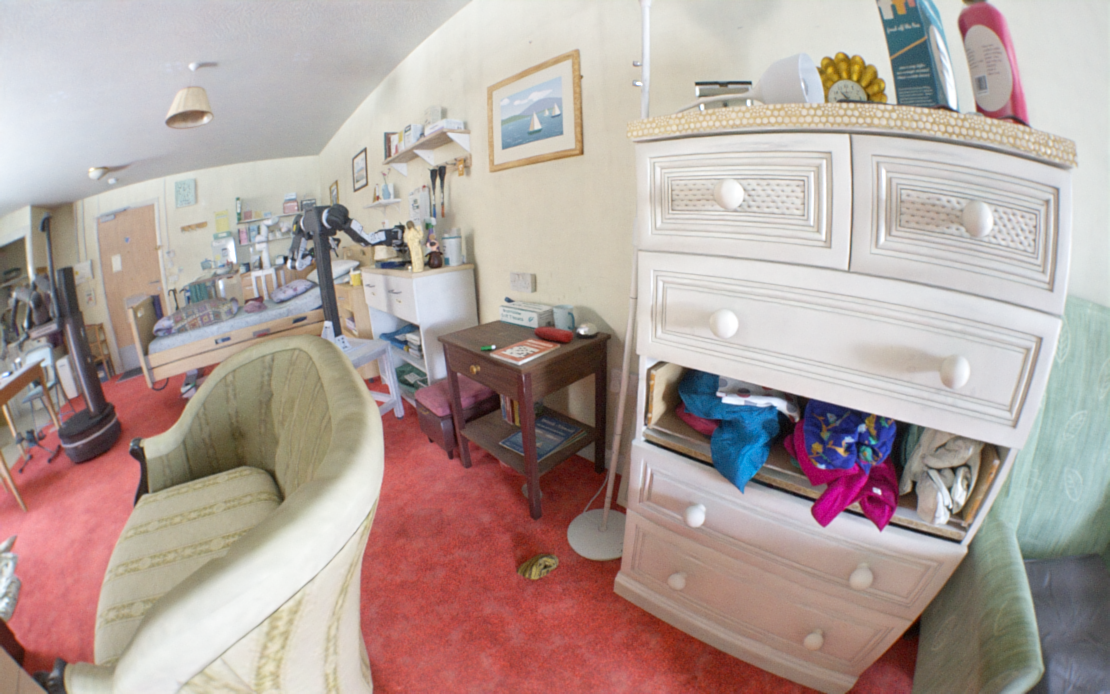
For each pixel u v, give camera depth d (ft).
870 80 1.533
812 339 1.610
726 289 1.907
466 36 5.200
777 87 1.479
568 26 3.822
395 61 6.857
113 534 2.345
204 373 8.885
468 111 5.616
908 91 1.103
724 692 1.911
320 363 2.387
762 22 2.352
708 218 1.873
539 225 5.092
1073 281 0.892
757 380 1.875
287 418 2.821
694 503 2.349
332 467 1.232
